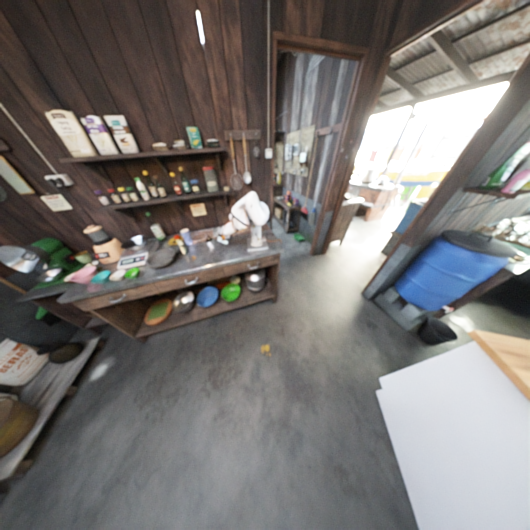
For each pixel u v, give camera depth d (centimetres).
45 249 98.5
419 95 251.9
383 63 104.9
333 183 159.7
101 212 110.6
